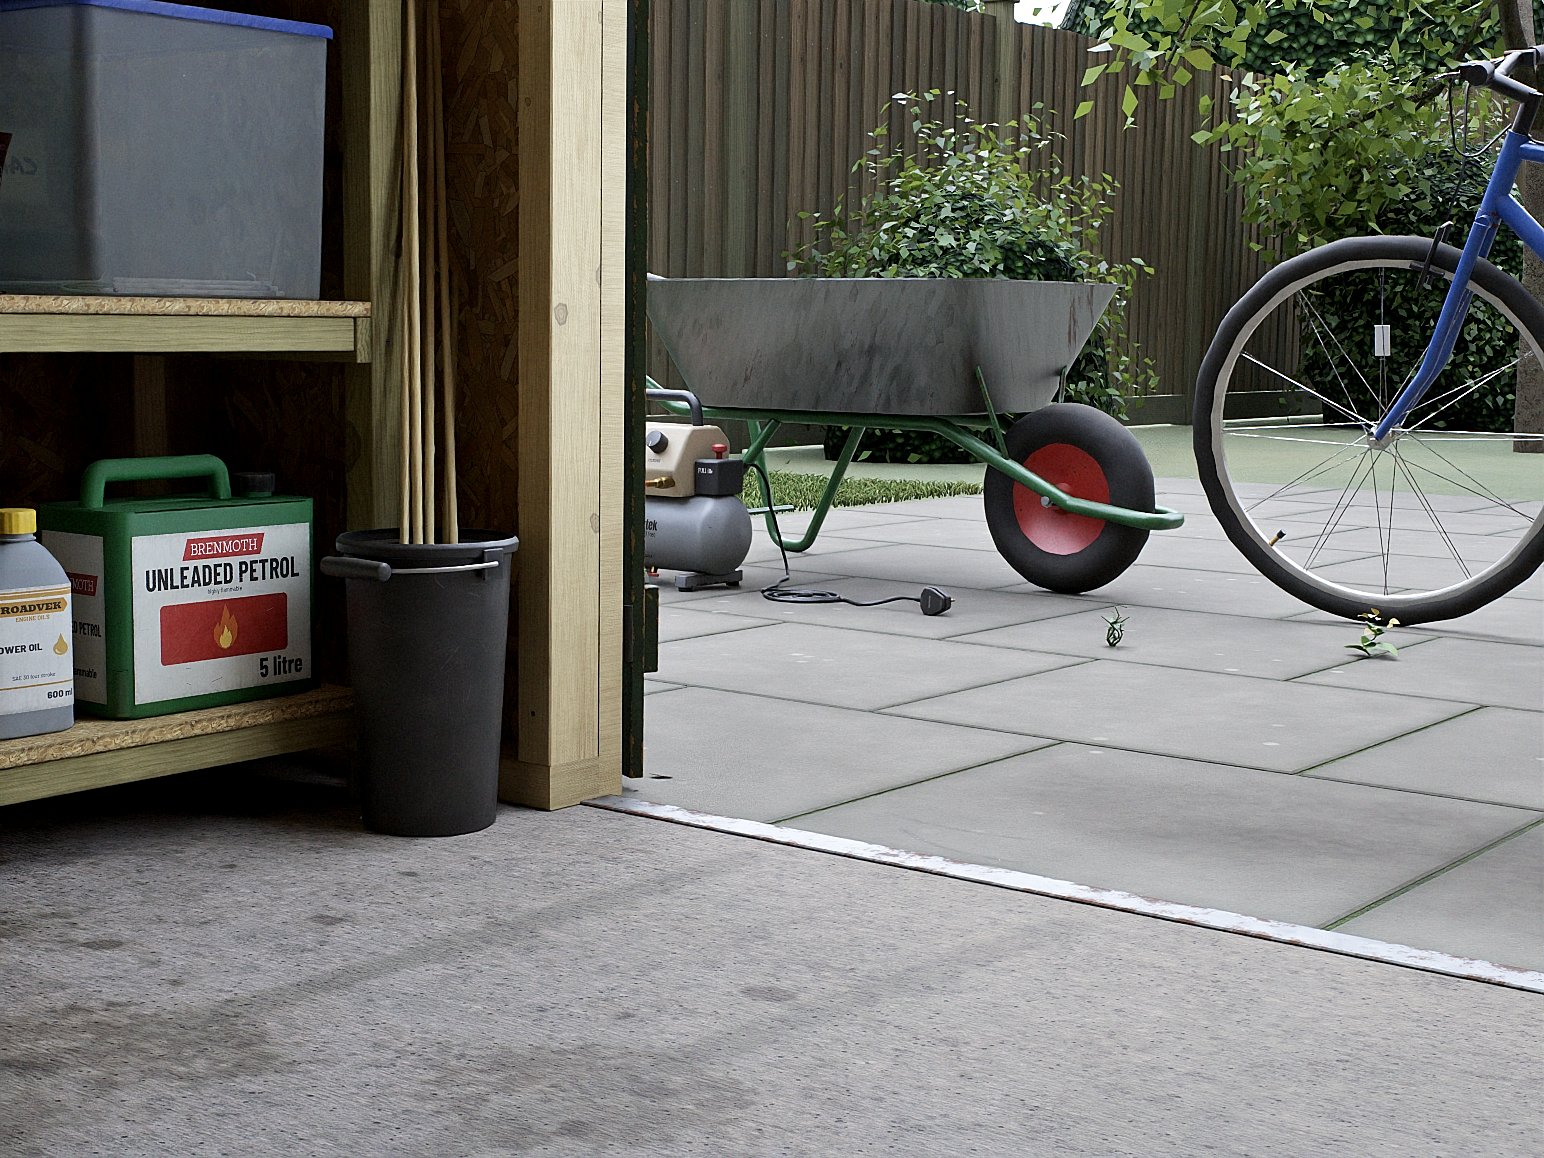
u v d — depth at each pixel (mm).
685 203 8008
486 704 2180
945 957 1790
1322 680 3214
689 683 3106
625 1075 1501
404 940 1814
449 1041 1565
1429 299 10679
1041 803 2368
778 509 4809
